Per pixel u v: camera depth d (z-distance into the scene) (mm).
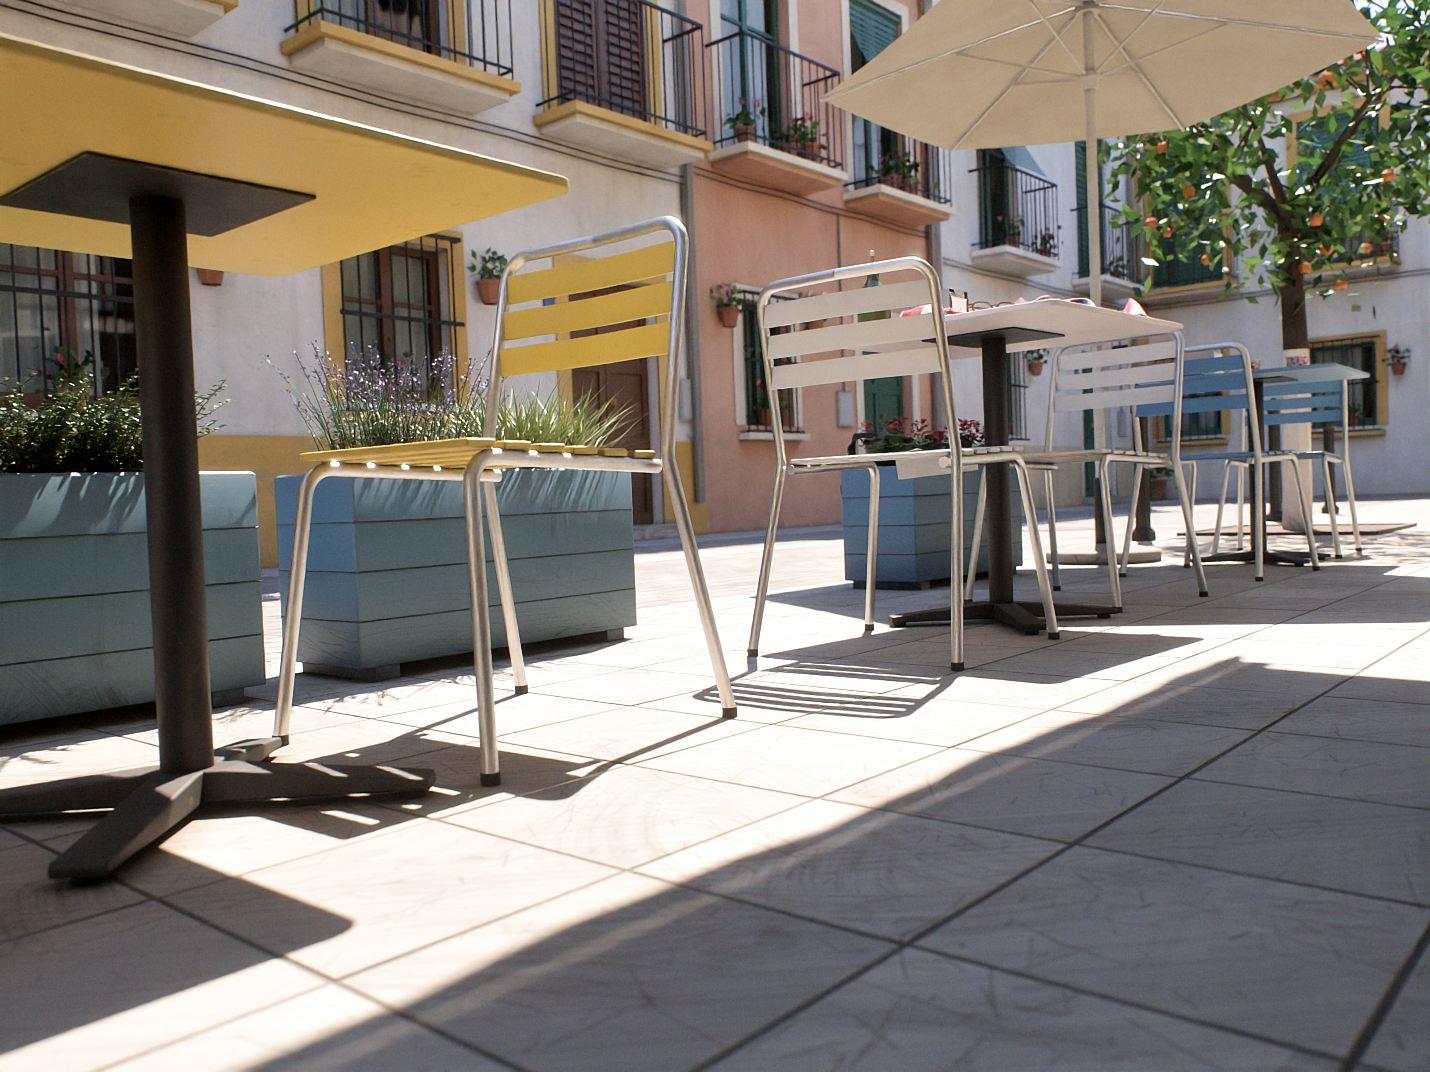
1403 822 1139
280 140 1159
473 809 1329
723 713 1812
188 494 1346
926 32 4542
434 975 858
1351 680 1924
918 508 3913
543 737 1712
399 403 2560
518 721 1846
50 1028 793
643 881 1050
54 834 1284
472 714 1923
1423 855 1039
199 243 1584
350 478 2283
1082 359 3597
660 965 861
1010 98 5598
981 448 2403
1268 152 6300
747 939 905
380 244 1632
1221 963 825
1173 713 1710
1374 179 6779
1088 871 1031
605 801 1335
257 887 1075
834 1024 754
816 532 10106
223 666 2086
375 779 1363
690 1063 711
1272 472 8545
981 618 2907
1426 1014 736
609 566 2826
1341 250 7704
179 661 1339
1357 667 2053
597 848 1157
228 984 856
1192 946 857
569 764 1530
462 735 1759
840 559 5963
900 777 1393
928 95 5379
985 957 852
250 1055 742
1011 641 2564
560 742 1672
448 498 2459
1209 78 5293
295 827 1277
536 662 2520
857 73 4866
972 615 2906
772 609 3479
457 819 1283
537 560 2649
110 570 1942
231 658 2097
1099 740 1551
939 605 3409
